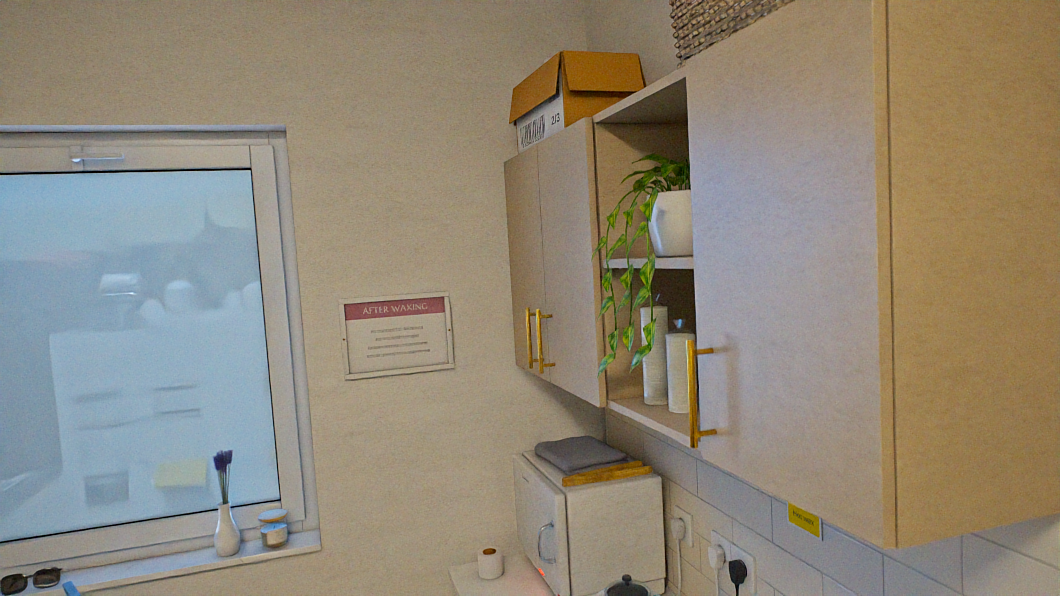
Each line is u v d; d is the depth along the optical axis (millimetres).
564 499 1769
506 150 2155
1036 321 804
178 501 2025
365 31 2009
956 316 767
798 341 864
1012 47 769
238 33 1909
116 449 1969
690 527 1770
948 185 753
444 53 2081
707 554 1715
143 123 1853
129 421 1974
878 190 727
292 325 2090
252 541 2078
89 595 1878
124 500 1982
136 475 1988
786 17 838
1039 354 808
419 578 2149
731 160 971
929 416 764
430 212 2095
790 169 853
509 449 2213
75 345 1924
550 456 2008
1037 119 786
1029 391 807
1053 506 829
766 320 923
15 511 1903
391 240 2065
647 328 1202
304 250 1993
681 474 1811
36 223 1880
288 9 1944
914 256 745
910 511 763
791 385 884
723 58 970
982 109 761
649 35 1809
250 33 1919
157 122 1863
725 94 972
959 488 783
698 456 1719
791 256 864
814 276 827
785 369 893
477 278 2150
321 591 2062
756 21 958
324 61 1980
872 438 759
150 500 2002
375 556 2104
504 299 2180
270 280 2043
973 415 783
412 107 2062
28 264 1879
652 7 1782
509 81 2145
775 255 894
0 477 1888
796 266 857
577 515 1779
